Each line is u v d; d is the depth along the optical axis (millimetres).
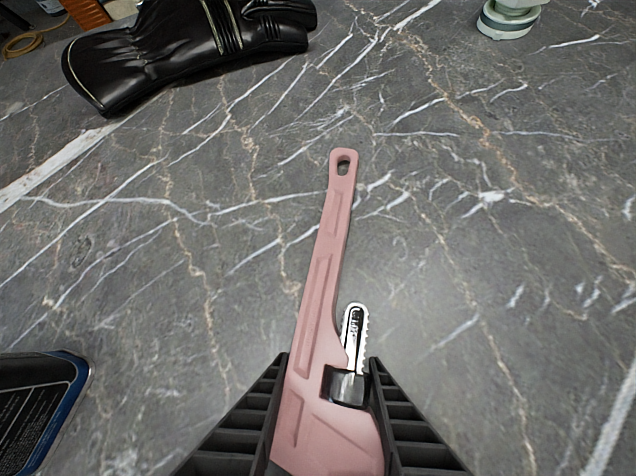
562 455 141
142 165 270
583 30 282
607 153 215
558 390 153
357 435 135
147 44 296
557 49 274
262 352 180
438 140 241
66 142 300
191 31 286
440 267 191
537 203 204
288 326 185
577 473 137
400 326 177
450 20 316
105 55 293
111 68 286
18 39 2333
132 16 414
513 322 170
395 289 188
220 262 213
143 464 160
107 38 308
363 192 226
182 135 283
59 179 275
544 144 226
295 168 246
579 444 142
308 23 325
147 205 247
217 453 104
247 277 205
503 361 162
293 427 146
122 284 214
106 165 276
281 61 319
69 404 173
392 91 275
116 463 162
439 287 185
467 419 152
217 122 285
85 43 306
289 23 293
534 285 179
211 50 290
